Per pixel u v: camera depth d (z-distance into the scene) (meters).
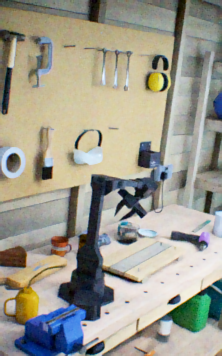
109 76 2.322
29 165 2.016
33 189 2.067
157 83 2.551
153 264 2.105
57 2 2.020
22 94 1.897
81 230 2.436
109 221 2.706
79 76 2.149
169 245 2.346
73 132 2.201
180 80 2.999
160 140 2.833
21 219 2.136
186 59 3.003
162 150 2.956
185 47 2.962
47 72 1.931
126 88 2.455
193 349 2.725
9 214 2.069
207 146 3.506
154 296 1.901
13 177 1.863
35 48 1.896
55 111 2.074
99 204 1.757
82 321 1.644
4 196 1.935
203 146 3.454
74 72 2.116
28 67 1.890
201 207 3.649
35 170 2.052
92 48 2.104
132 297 1.868
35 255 2.107
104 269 2.067
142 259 2.141
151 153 2.657
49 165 2.050
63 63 2.047
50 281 1.894
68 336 1.390
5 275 1.880
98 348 1.686
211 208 3.684
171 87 2.878
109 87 2.341
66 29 2.013
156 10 2.626
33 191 2.069
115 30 2.279
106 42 2.246
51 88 2.023
